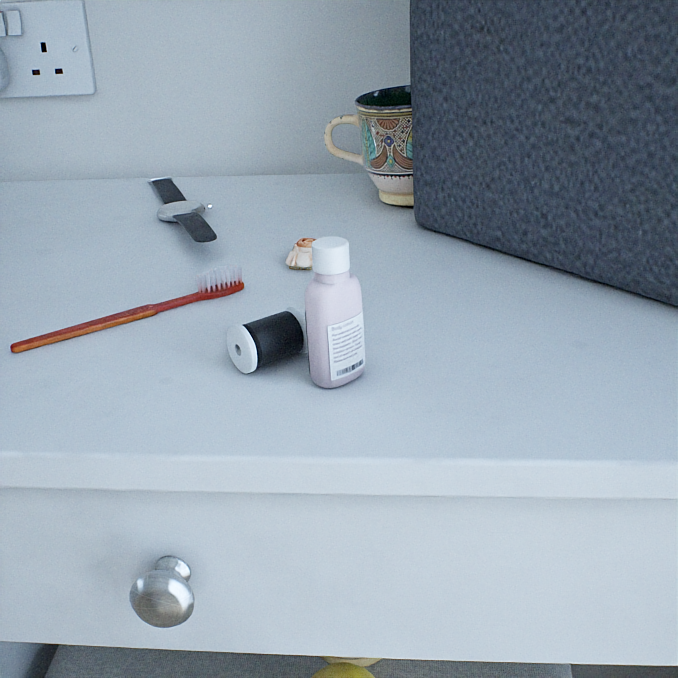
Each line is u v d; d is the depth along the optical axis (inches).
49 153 37.34
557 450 18.58
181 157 36.88
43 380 22.20
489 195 26.95
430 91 27.34
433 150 28.05
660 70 21.81
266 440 19.43
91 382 22.00
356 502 19.79
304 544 20.37
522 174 25.82
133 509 20.45
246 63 35.13
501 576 20.22
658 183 22.76
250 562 20.72
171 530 20.58
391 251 28.40
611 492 18.39
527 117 25.07
